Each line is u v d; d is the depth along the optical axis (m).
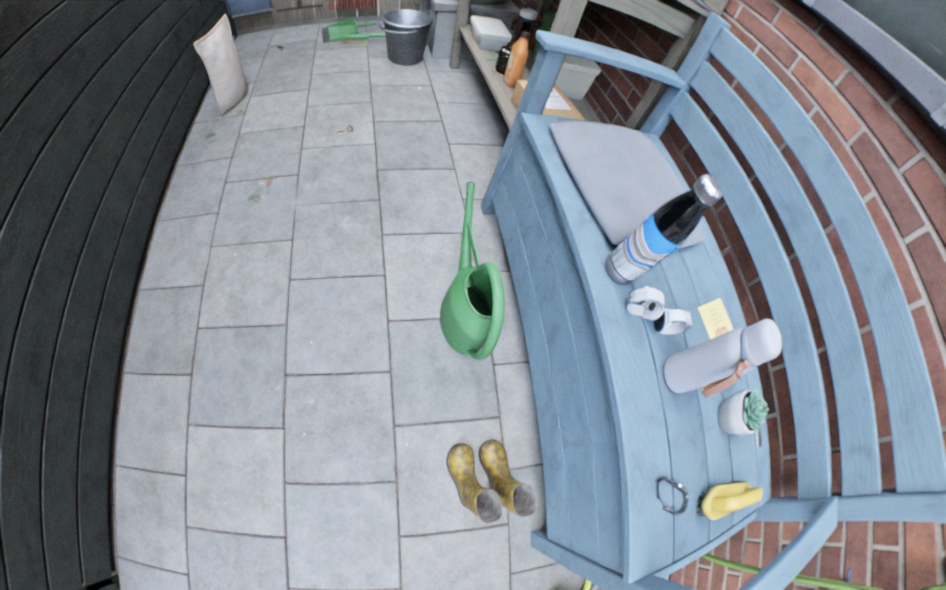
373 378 0.917
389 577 0.713
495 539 0.740
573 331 0.621
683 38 0.481
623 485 0.411
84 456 0.694
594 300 0.521
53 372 0.633
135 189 0.995
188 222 1.140
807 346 0.301
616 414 0.452
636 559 0.350
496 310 0.682
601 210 0.555
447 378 0.913
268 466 0.829
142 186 1.035
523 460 0.819
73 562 0.530
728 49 0.352
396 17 1.392
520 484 0.648
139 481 0.800
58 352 0.658
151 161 1.076
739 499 0.292
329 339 0.962
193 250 1.091
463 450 0.806
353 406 0.889
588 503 0.523
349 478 0.817
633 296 0.480
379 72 1.478
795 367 0.329
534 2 1.239
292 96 1.412
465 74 1.479
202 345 0.961
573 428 0.609
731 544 0.434
